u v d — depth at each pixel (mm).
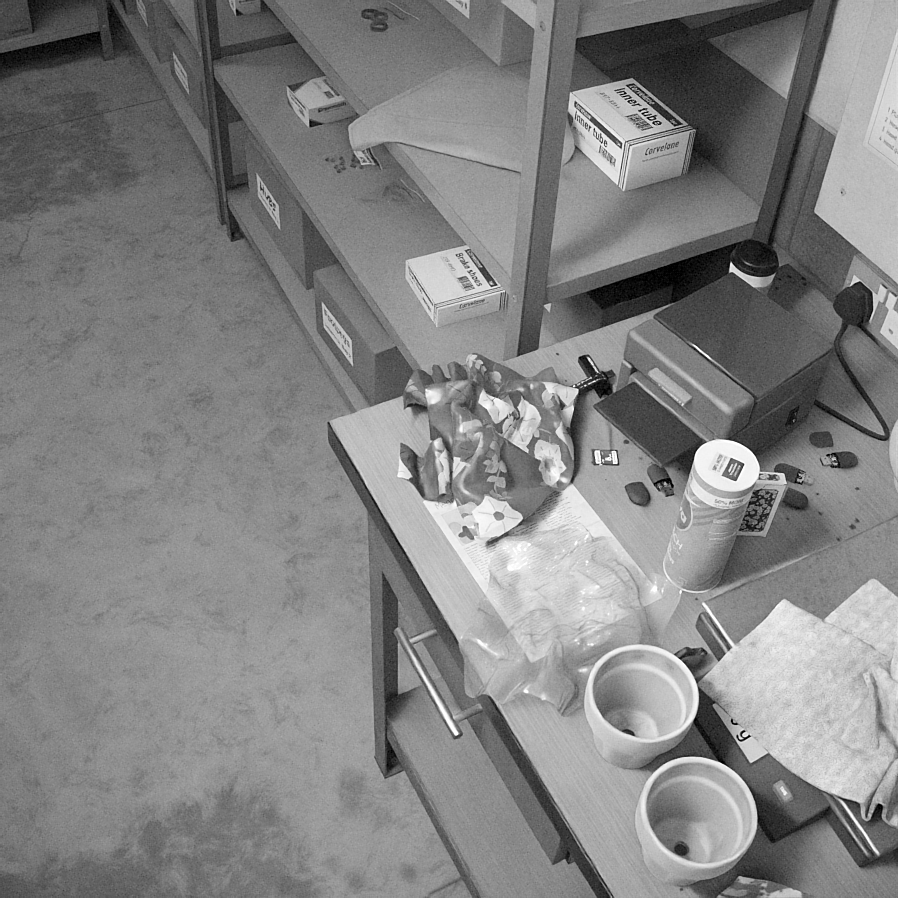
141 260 2953
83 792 1852
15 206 3114
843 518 1255
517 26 1862
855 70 1349
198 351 2702
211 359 2683
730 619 1099
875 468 1314
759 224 1601
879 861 948
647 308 1860
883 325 1426
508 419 1293
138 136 3406
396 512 1239
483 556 1198
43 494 2347
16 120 3458
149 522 2308
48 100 3554
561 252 1521
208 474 2415
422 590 1175
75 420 2513
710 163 1740
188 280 2900
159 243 3011
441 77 1863
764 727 1011
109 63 3745
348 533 2314
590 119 1661
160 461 2435
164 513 2328
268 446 2484
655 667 1023
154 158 3317
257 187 2777
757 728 1014
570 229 1561
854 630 1088
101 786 1864
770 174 1538
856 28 1370
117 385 2603
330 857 1795
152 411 2546
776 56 1525
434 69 1885
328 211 2234
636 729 1038
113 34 3905
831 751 977
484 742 1200
